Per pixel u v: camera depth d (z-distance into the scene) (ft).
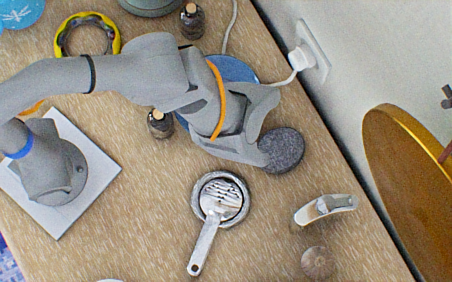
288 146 4.610
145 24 4.860
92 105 4.767
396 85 3.472
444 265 2.964
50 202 4.291
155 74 3.396
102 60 3.314
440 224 2.859
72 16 4.810
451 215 2.715
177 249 4.605
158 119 4.440
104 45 4.836
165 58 3.424
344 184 4.671
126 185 4.676
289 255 4.595
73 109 4.763
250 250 4.602
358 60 3.778
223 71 4.758
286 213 4.641
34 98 3.161
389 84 3.548
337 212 4.277
